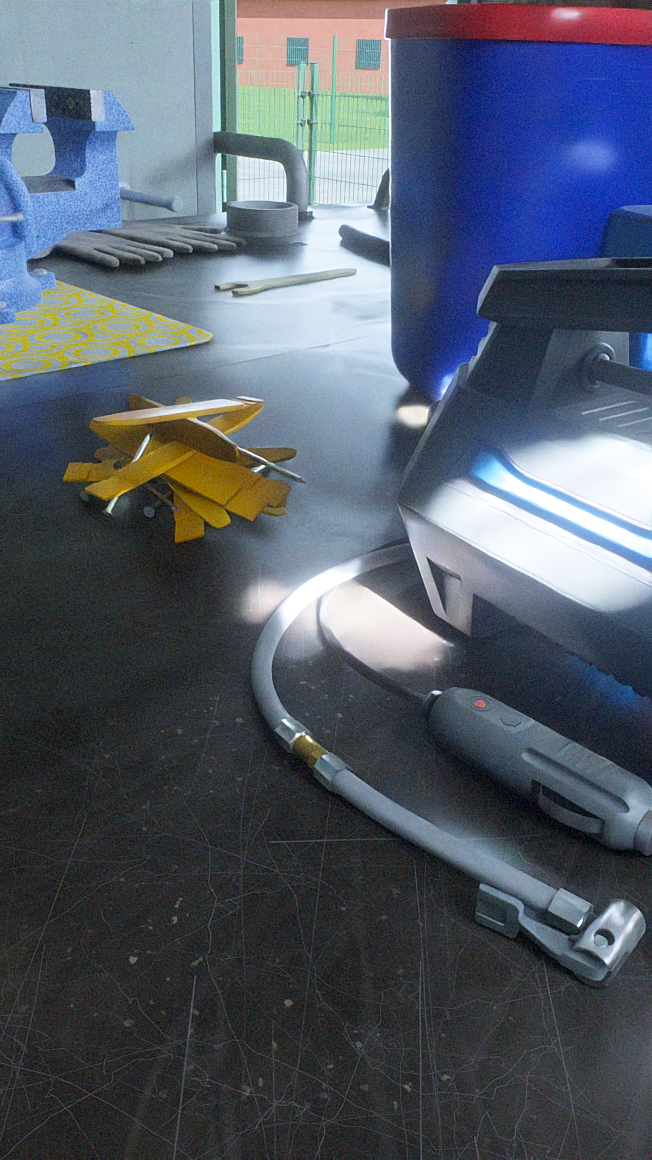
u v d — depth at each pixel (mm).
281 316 921
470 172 585
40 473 564
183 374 749
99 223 974
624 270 305
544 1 2594
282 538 499
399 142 646
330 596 443
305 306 961
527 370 351
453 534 375
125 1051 241
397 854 304
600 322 312
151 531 501
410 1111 230
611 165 582
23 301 889
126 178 1466
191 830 310
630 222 517
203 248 1192
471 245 605
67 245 1154
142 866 296
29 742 346
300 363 783
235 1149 220
